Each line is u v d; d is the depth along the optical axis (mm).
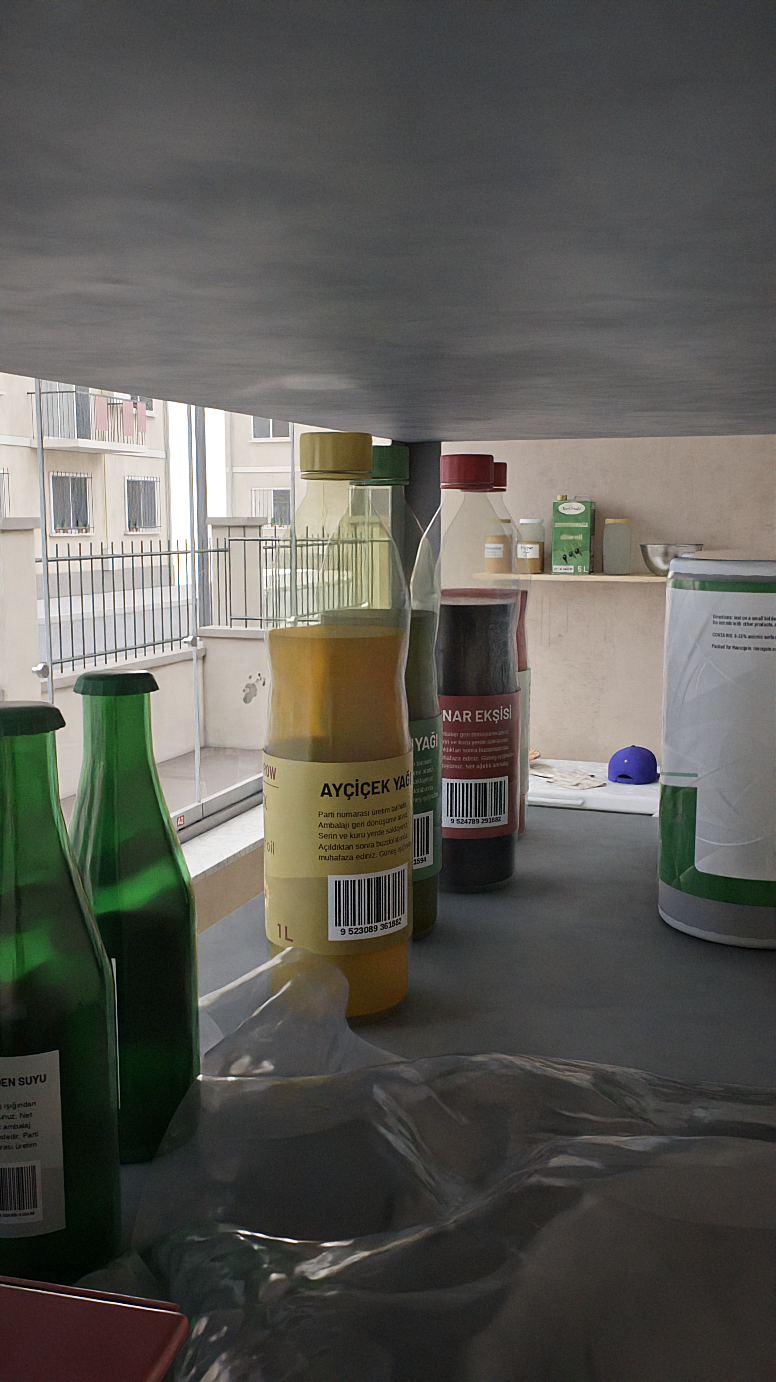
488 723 801
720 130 201
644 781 4528
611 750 5004
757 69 174
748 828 704
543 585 5003
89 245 286
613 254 296
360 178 229
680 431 922
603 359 495
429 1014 623
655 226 267
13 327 410
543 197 243
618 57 169
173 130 201
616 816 1033
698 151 212
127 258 300
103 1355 79
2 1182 386
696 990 655
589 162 219
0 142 207
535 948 718
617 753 4584
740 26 158
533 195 241
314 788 585
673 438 4750
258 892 3518
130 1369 78
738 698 696
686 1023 612
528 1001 640
